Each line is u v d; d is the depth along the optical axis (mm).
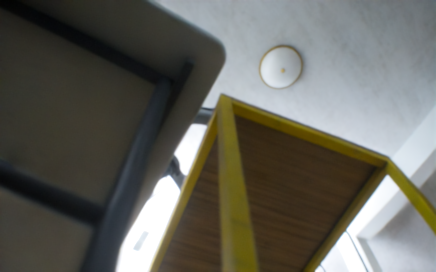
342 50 2306
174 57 580
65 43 564
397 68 2371
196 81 601
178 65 587
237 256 284
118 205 258
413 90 2452
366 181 788
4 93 603
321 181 786
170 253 886
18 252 796
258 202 812
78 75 592
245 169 766
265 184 787
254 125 713
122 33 559
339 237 840
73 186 704
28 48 565
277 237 867
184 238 862
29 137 647
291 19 2203
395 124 2584
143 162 326
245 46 2279
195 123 1090
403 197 2552
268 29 2230
